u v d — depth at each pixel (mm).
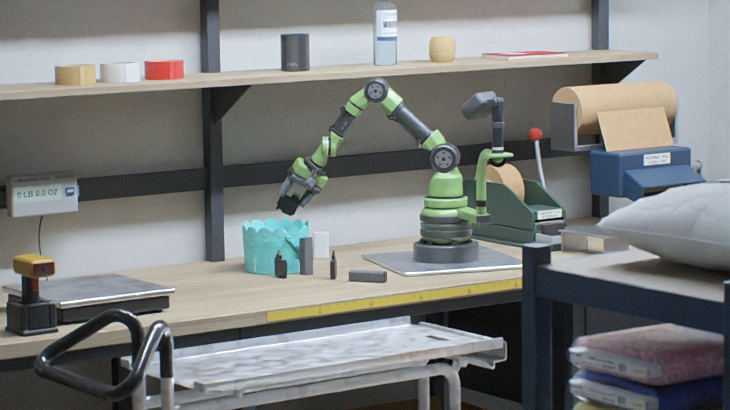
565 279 3404
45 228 5709
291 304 5268
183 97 5905
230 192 6019
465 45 6429
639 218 3405
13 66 5612
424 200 5839
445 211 5793
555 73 6633
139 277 5709
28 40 5629
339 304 5321
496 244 6197
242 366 4499
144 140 5850
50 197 5597
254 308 5221
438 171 5809
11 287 5228
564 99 6330
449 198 5812
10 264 5662
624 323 5913
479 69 6125
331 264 5613
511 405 6662
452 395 4736
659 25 6853
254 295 5405
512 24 6521
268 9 6031
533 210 6121
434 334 4817
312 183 5805
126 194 5787
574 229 6011
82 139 5745
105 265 5820
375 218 6305
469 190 6339
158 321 4250
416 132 5822
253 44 6015
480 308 6213
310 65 6127
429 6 6341
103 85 5483
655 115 6417
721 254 3262
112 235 5823
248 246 5741
